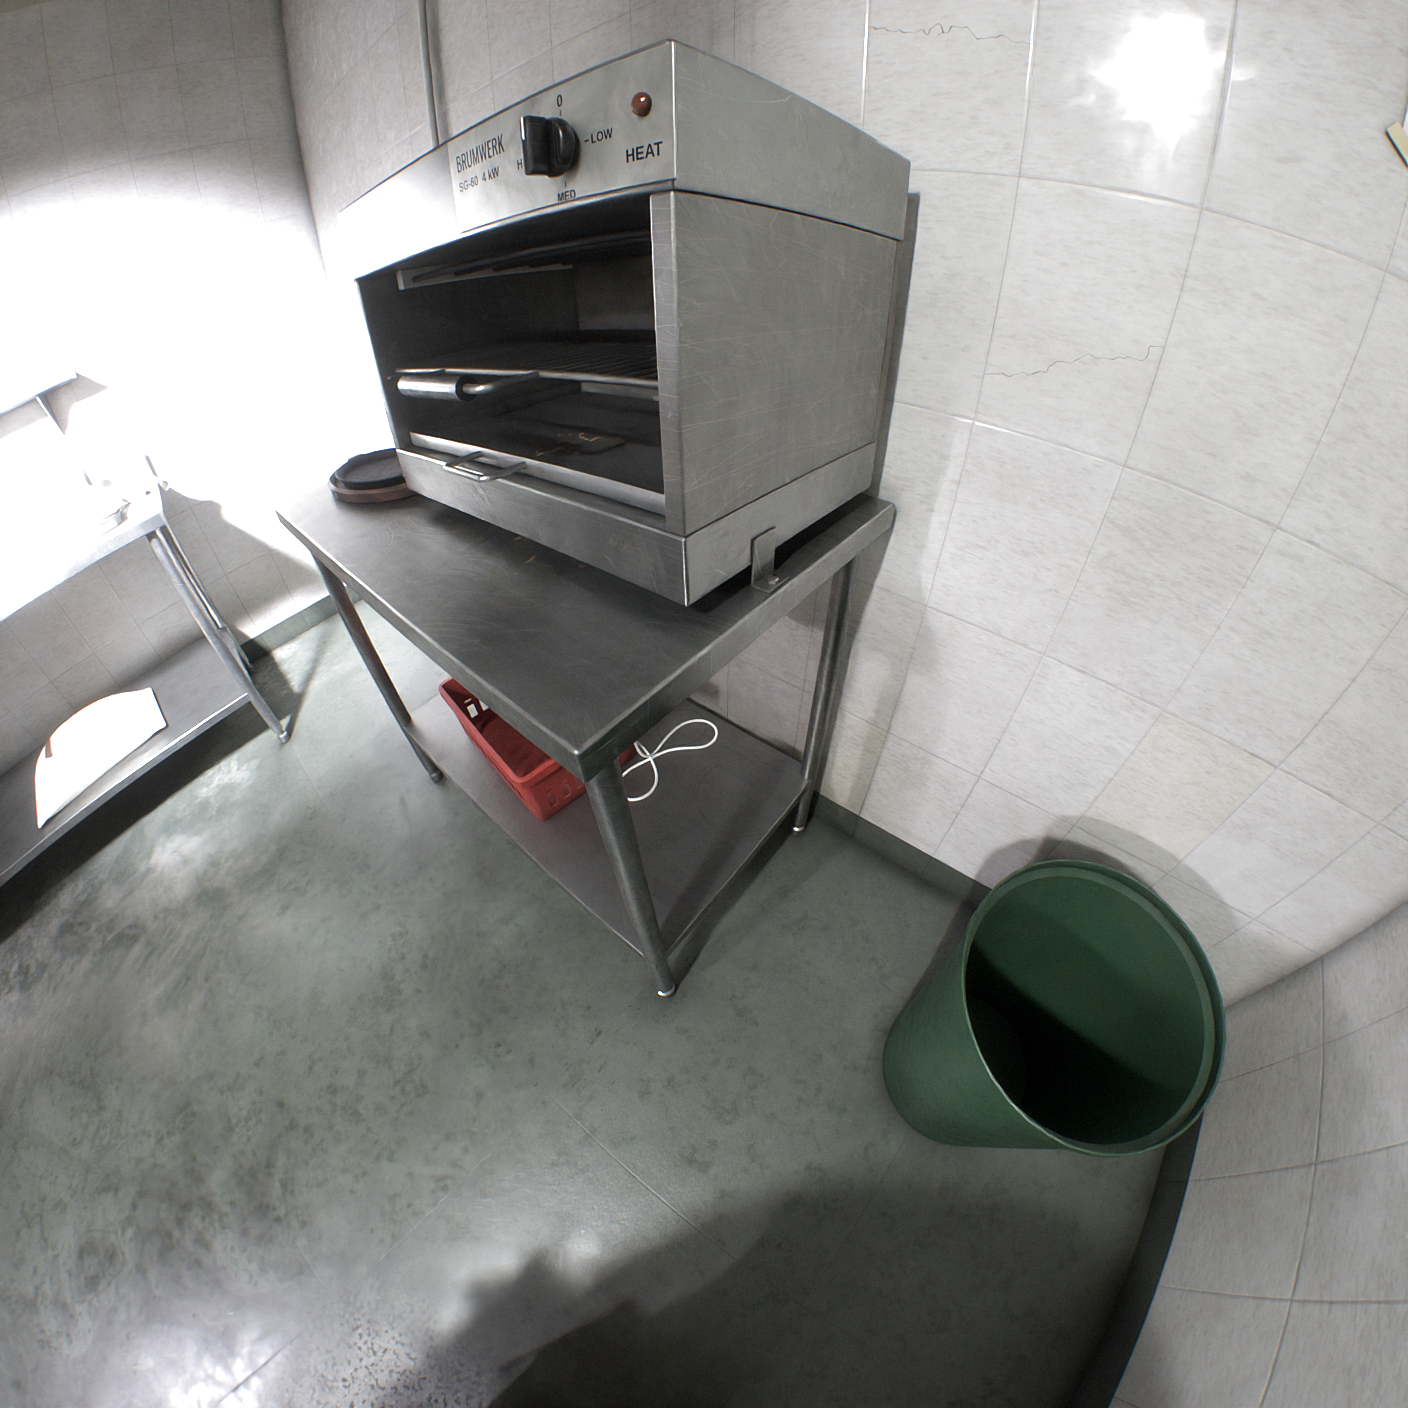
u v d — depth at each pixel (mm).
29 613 1008
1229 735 573
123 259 836
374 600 558
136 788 1297
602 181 261
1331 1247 249
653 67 196
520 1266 604
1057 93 316
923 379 610
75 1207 430
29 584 699
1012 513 637
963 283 507
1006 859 984
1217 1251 402
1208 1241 431
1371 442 308
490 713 1251
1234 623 507
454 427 720
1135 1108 490
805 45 406
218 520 1491
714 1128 806
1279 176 239
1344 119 164
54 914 912
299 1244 553
